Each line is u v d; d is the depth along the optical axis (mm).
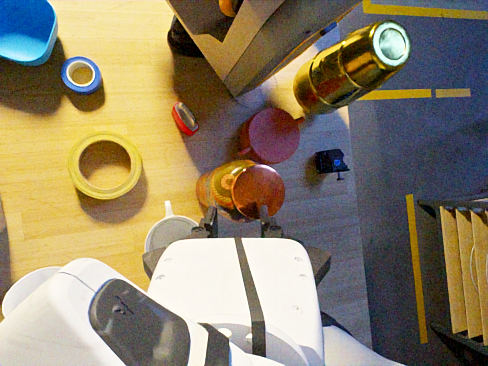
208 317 124
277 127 504
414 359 1705
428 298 1740
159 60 508
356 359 347
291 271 177
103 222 479
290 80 574
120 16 492
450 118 1811
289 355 125
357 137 1626
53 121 462
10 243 444
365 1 1655
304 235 577
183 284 166
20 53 446
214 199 348
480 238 1470
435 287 1756
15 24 446
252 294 139
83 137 452
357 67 389
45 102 460
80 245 469
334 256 594
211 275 171
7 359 77
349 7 296
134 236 492
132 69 495
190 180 518
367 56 371
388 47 371
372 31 366
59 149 464
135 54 497
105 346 73
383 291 1655
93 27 480
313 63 471
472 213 1458
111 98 486
